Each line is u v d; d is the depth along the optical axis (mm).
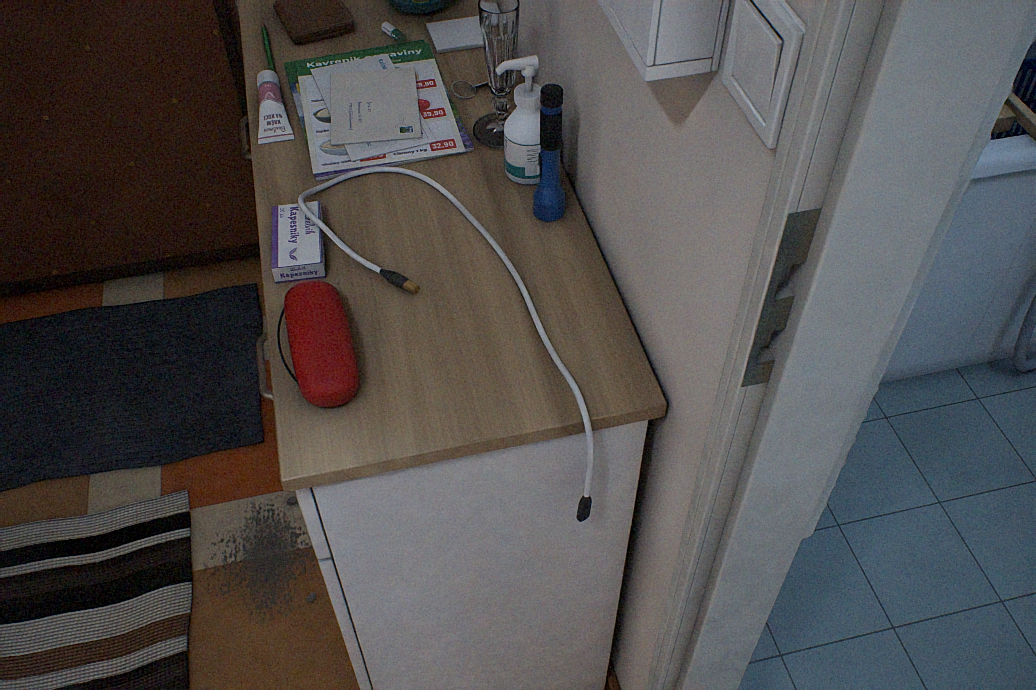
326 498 909
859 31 497
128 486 1747
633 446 970
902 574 1624
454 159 1177
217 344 1973
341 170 1156
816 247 607
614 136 952
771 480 802
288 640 1548
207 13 1705
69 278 2065
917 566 1634
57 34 1666
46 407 1864
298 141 1202
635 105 870
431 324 990
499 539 1044
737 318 691
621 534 1103
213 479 1757
